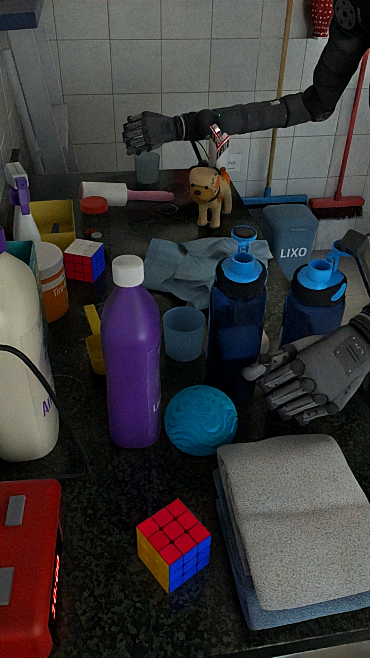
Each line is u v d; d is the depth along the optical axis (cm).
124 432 69.5
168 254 107.9
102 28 212.7
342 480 60.2
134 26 214.1
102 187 123.0
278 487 59.3
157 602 56.1
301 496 58.6
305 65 233.9
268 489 59.1
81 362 85.0
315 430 75.1
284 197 263.1
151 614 55.2
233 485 59.3
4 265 57.8
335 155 261.3
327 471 60.8
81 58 217.8
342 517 56.7
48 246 91.9
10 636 47.9
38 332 61.4
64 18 208.6
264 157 255.9
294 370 58.7
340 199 267.7
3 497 58.4
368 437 74.3
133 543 61.2
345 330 62.0
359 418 77.1
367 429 75.5
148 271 106.0
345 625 54.8
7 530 55.3
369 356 61.8
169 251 107.9
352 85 242.4
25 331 58.5
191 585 57.6
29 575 51.7
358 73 239.7
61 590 56.9
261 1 216.3
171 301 98.6
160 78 227.3
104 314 62.4
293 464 61.1
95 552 60.3
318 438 64.9
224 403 69.0
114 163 245.7
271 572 52.2
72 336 90.0
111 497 65.9
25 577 51.5
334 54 123.8
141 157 246.1
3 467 69.0
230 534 59.0
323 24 215.6
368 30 109.8
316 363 58.7
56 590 54.1
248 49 226.2
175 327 88.4
